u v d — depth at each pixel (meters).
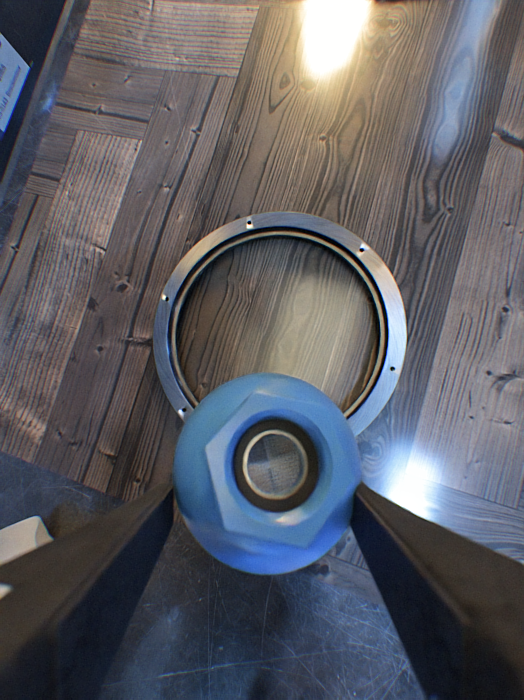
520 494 0.207
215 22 0.289
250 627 0.227
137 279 0.271
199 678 0.228
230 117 0.275
